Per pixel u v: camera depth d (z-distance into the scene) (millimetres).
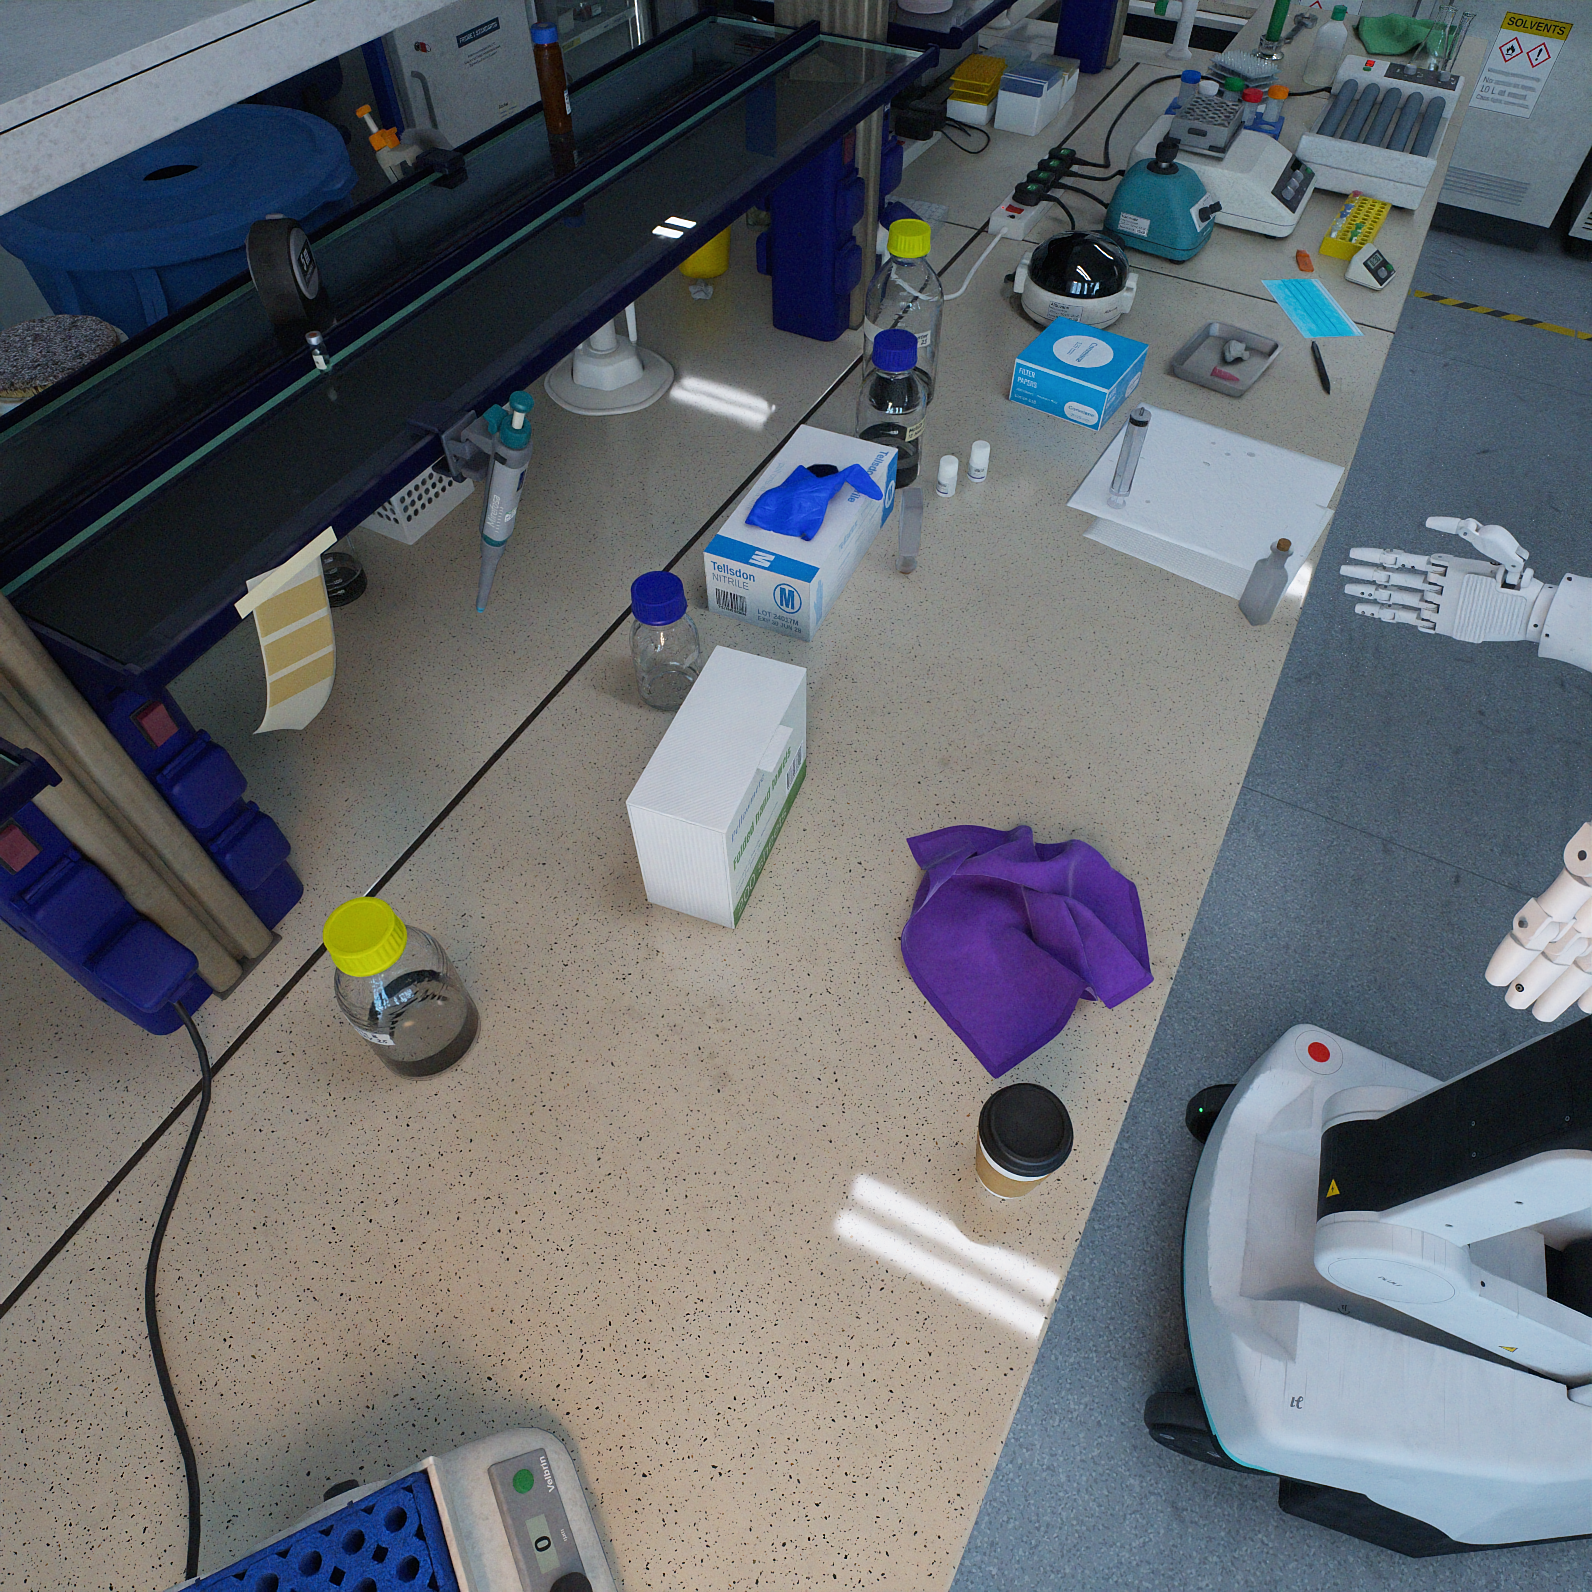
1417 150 1768
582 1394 719
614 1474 690
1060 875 922
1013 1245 778
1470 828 2109
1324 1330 1210
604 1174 811
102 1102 844
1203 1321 1301
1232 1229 1334
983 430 1401
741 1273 767
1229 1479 1437
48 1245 776
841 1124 834
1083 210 1801
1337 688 2342
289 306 837
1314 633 2448
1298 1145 1399
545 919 948
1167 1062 1812
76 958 769
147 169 2059
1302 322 1574
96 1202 796
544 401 1446
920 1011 893
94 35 506
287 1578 539
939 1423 708
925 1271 767
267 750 1069
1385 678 2361
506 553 1252
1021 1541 1396
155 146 2077
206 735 783
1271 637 1164
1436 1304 1138
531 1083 855
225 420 759
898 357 1194
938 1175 810
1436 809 2138
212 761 782
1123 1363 1528
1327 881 2034
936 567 1234
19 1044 874
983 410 1429
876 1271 768
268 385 780
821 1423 708
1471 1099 1025
